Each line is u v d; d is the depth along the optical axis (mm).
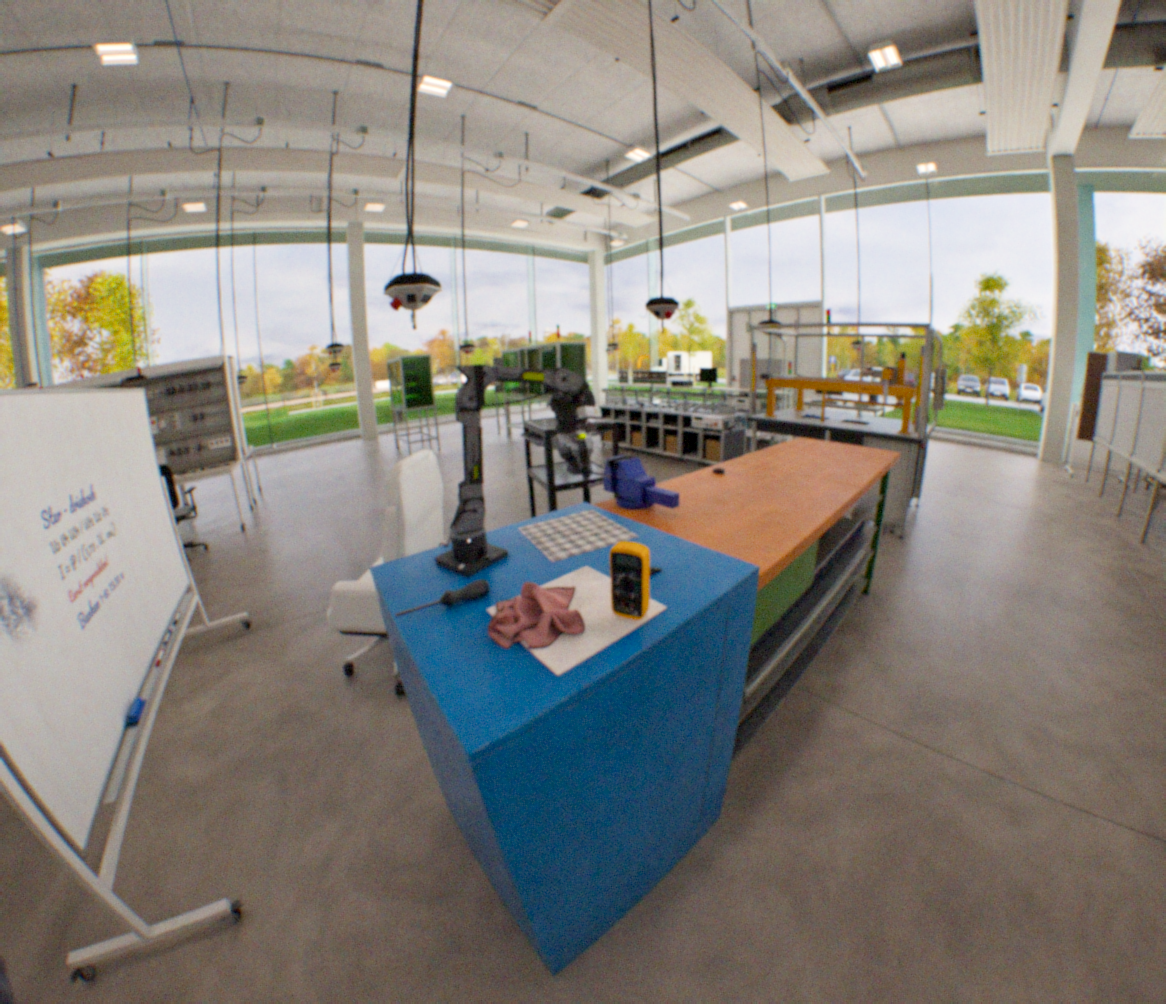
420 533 1831
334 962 645
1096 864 592
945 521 3534
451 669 618
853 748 1383
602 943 811
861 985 594
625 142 8042
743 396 7071
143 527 1354
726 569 929
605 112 6788
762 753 1442
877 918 753
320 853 955
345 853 980
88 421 952
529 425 3111
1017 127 3857
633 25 3719
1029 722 1227
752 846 1071
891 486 3310
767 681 1425
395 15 3549
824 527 1315
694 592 841
